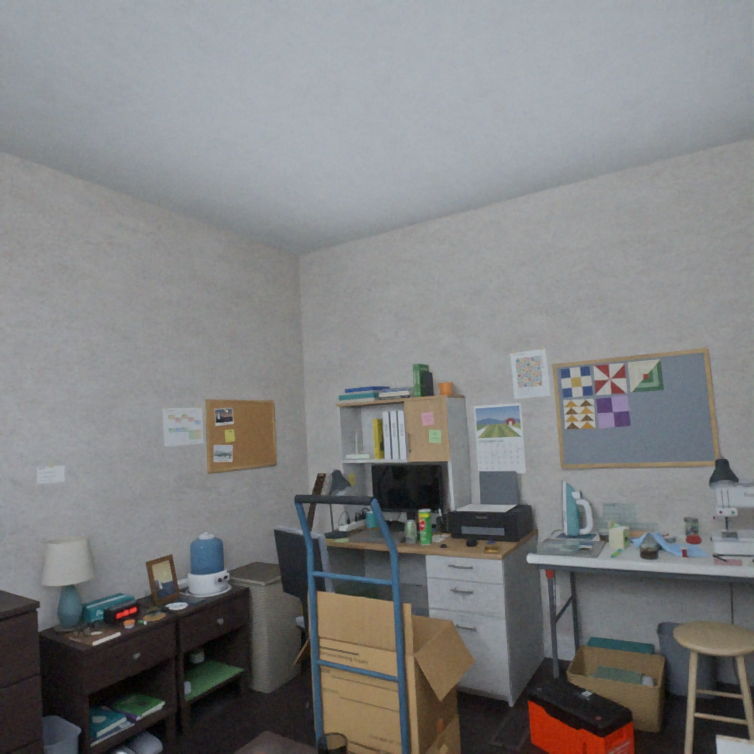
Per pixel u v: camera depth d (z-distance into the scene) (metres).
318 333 4.048
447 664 1.747
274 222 3.476
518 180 3.047
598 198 3.036
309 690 2.816
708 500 2.677
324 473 3.751
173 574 2.698
